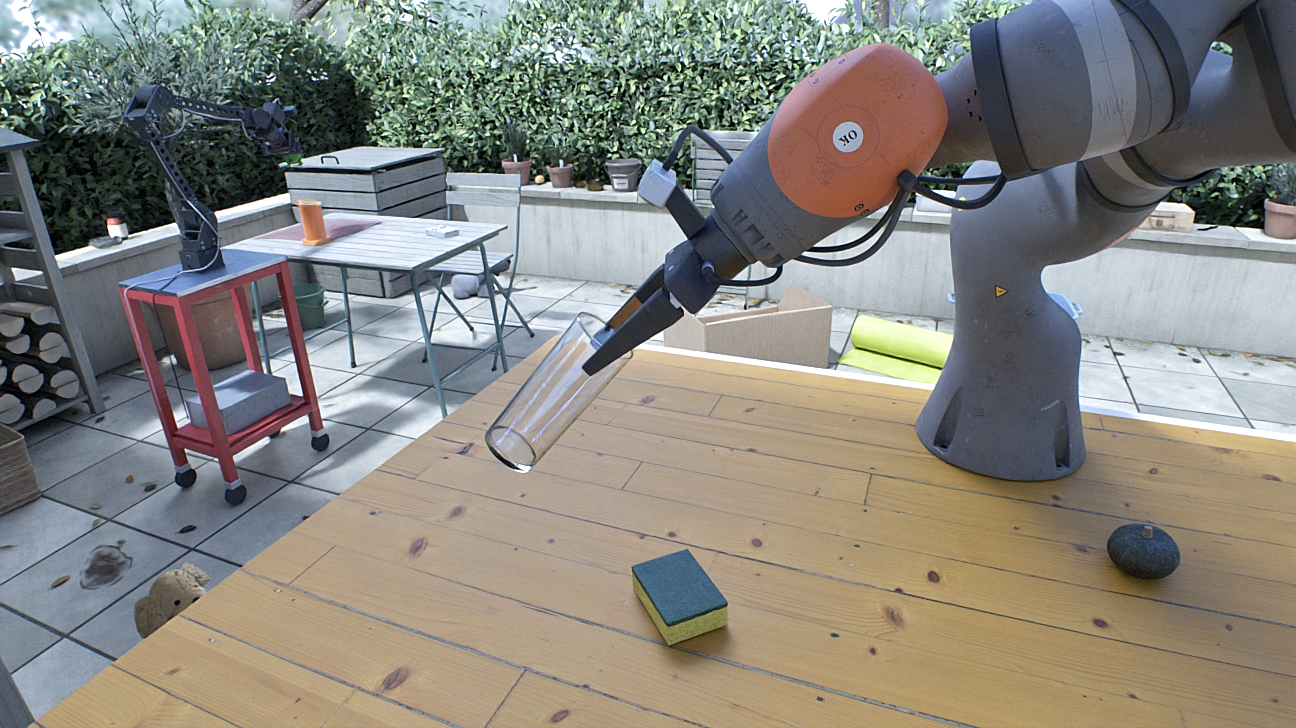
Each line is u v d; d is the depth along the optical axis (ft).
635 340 2.198
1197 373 10.587
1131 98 1.793
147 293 7.248
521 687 2.322
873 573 2.780
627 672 2.372
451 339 12.406
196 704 2.257
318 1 21.652
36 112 11.091
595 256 14.905
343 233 9.442
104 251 11.300
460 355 11.771
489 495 3.314
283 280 8.178
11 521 7.777
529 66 15.147
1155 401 9.816
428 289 14.918
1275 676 2.238
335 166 13.537
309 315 12.823
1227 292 11.019
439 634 2.538
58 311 9.510
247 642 2.504
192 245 7.554
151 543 7.431
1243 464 3.376
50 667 5.876
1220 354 11.192
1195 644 2.384
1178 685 2.234
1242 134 1.988
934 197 2.014
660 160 15.140
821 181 1.975
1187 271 11.126
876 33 13.108
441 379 10.982
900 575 2.764
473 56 16.006
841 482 3.349
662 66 14.383
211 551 7.305
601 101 15.051
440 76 16.012
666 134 15.290
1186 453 3.484
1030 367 3.206
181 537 7.526
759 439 3.720
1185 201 11.875
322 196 14.003
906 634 2.489
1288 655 2.313
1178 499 3.142
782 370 4.465
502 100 15.823
